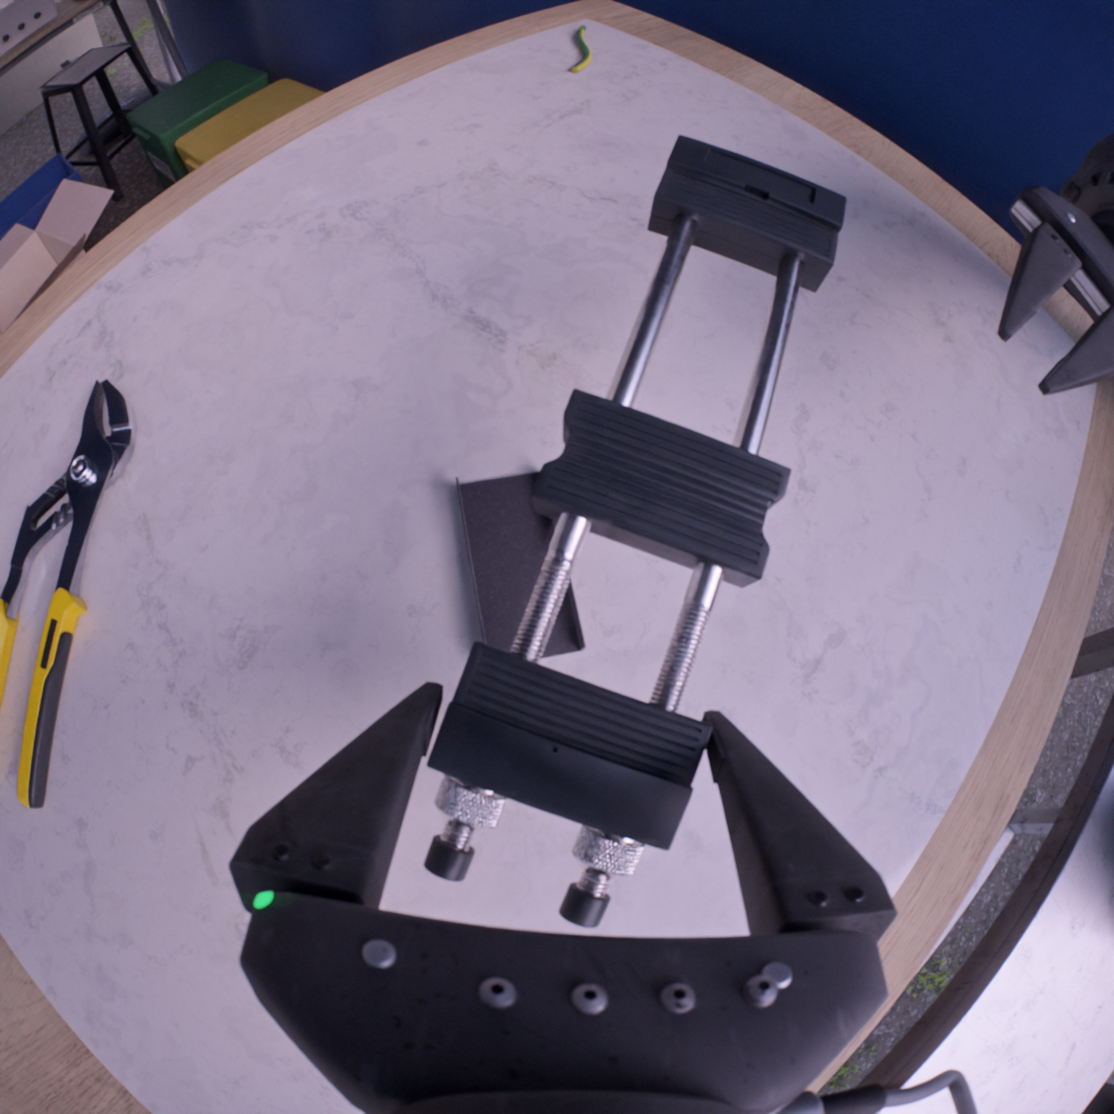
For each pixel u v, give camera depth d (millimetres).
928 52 406
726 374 343
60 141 1566
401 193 375
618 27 500
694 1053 74
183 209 367
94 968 206
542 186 385
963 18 335
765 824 139
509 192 380
